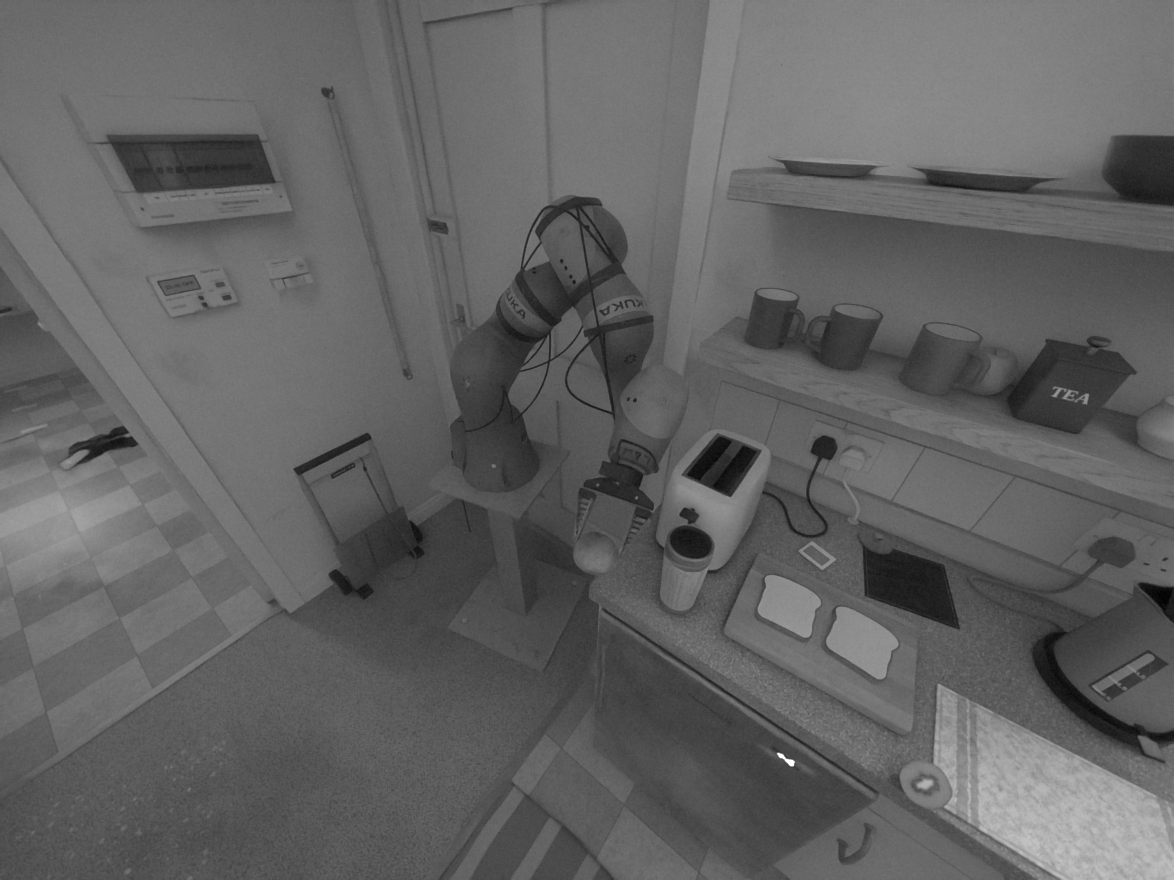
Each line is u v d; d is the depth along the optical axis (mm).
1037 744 626
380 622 1707
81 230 938
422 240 1479
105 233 969
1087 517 748
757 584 823
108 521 2087
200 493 1309
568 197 790
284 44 1094
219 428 1299
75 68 851
